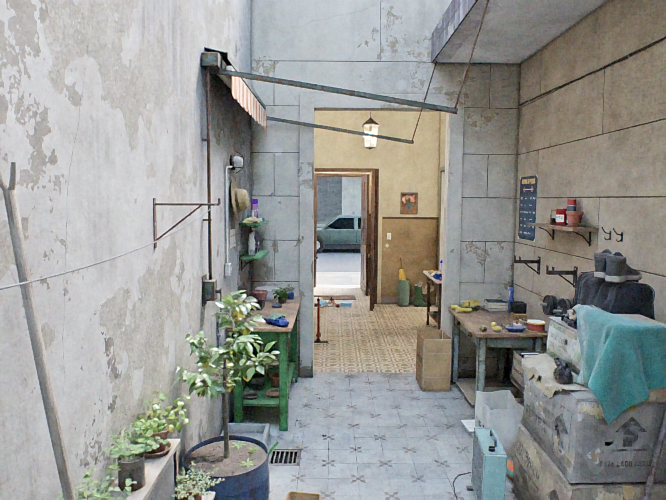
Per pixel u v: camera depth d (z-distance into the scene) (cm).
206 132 327.6
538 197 454.9
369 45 497.4
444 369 488.0
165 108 246.1
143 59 215.9
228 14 389.7
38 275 139.3
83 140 164.4
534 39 421.3
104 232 181.1
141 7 212.0
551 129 426.6
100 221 177.8
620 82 320.5
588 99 362.7
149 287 227.1
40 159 139.6
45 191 142.5
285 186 510.8
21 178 130.9
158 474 194.5
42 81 139.6
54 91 146.1
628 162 312.4
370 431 403.5
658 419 239.8
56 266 148.8
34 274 137.4
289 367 491.8
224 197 384.1
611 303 263.7
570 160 391.8
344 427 410.5
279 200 512.1
